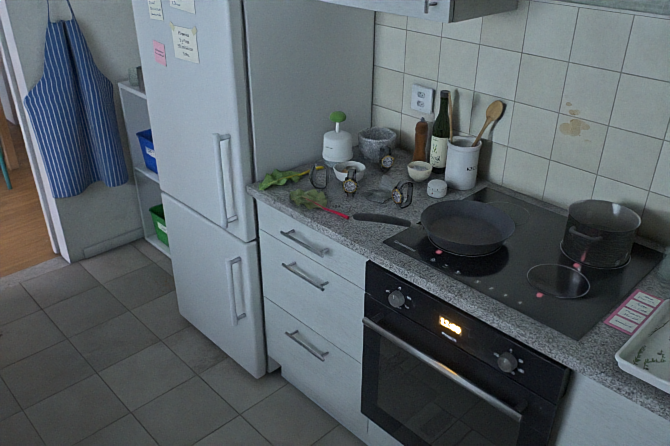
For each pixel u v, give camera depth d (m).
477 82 1.930
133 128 3.133
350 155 2.101
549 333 1.330
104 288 3.027
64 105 2.828
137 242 3.423
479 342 1.442
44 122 2.831
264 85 1.904
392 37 2.122
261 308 2.290
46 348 2.630
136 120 3.129
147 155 3.111
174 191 2.373
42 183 3.103
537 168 1.877
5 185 4.072
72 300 2.937
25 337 2.692
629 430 1.266
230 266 2.129
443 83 2.030
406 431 1.789
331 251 1.829
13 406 2.332
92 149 3.065
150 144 3.026
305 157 2.149
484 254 1.608
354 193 1.897
